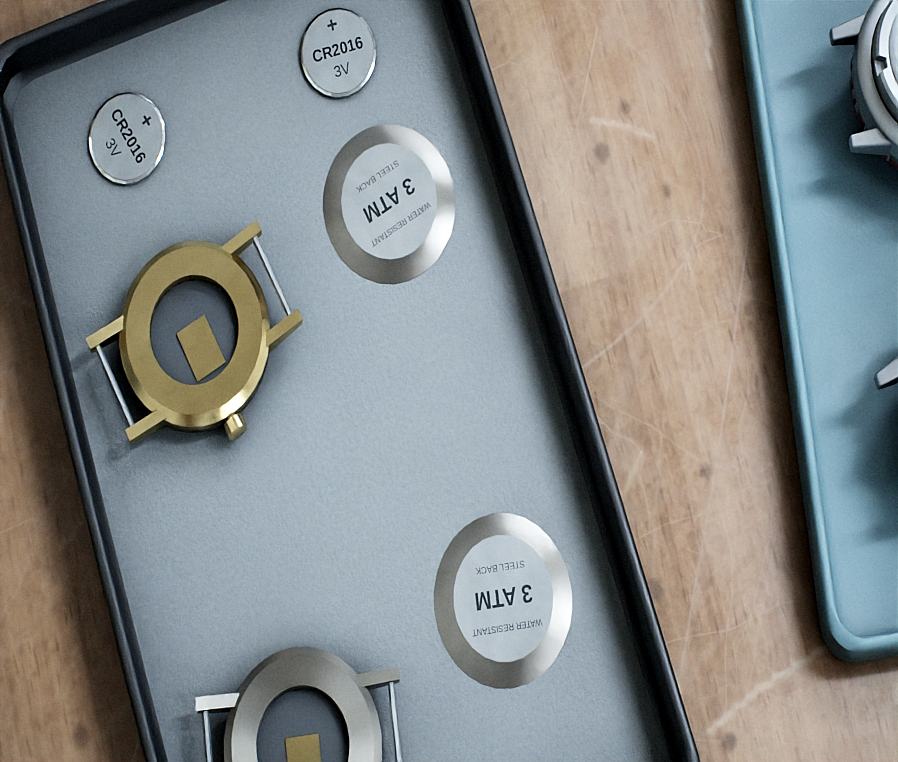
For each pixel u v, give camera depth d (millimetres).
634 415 583
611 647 562
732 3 615
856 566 571
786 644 569
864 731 564
